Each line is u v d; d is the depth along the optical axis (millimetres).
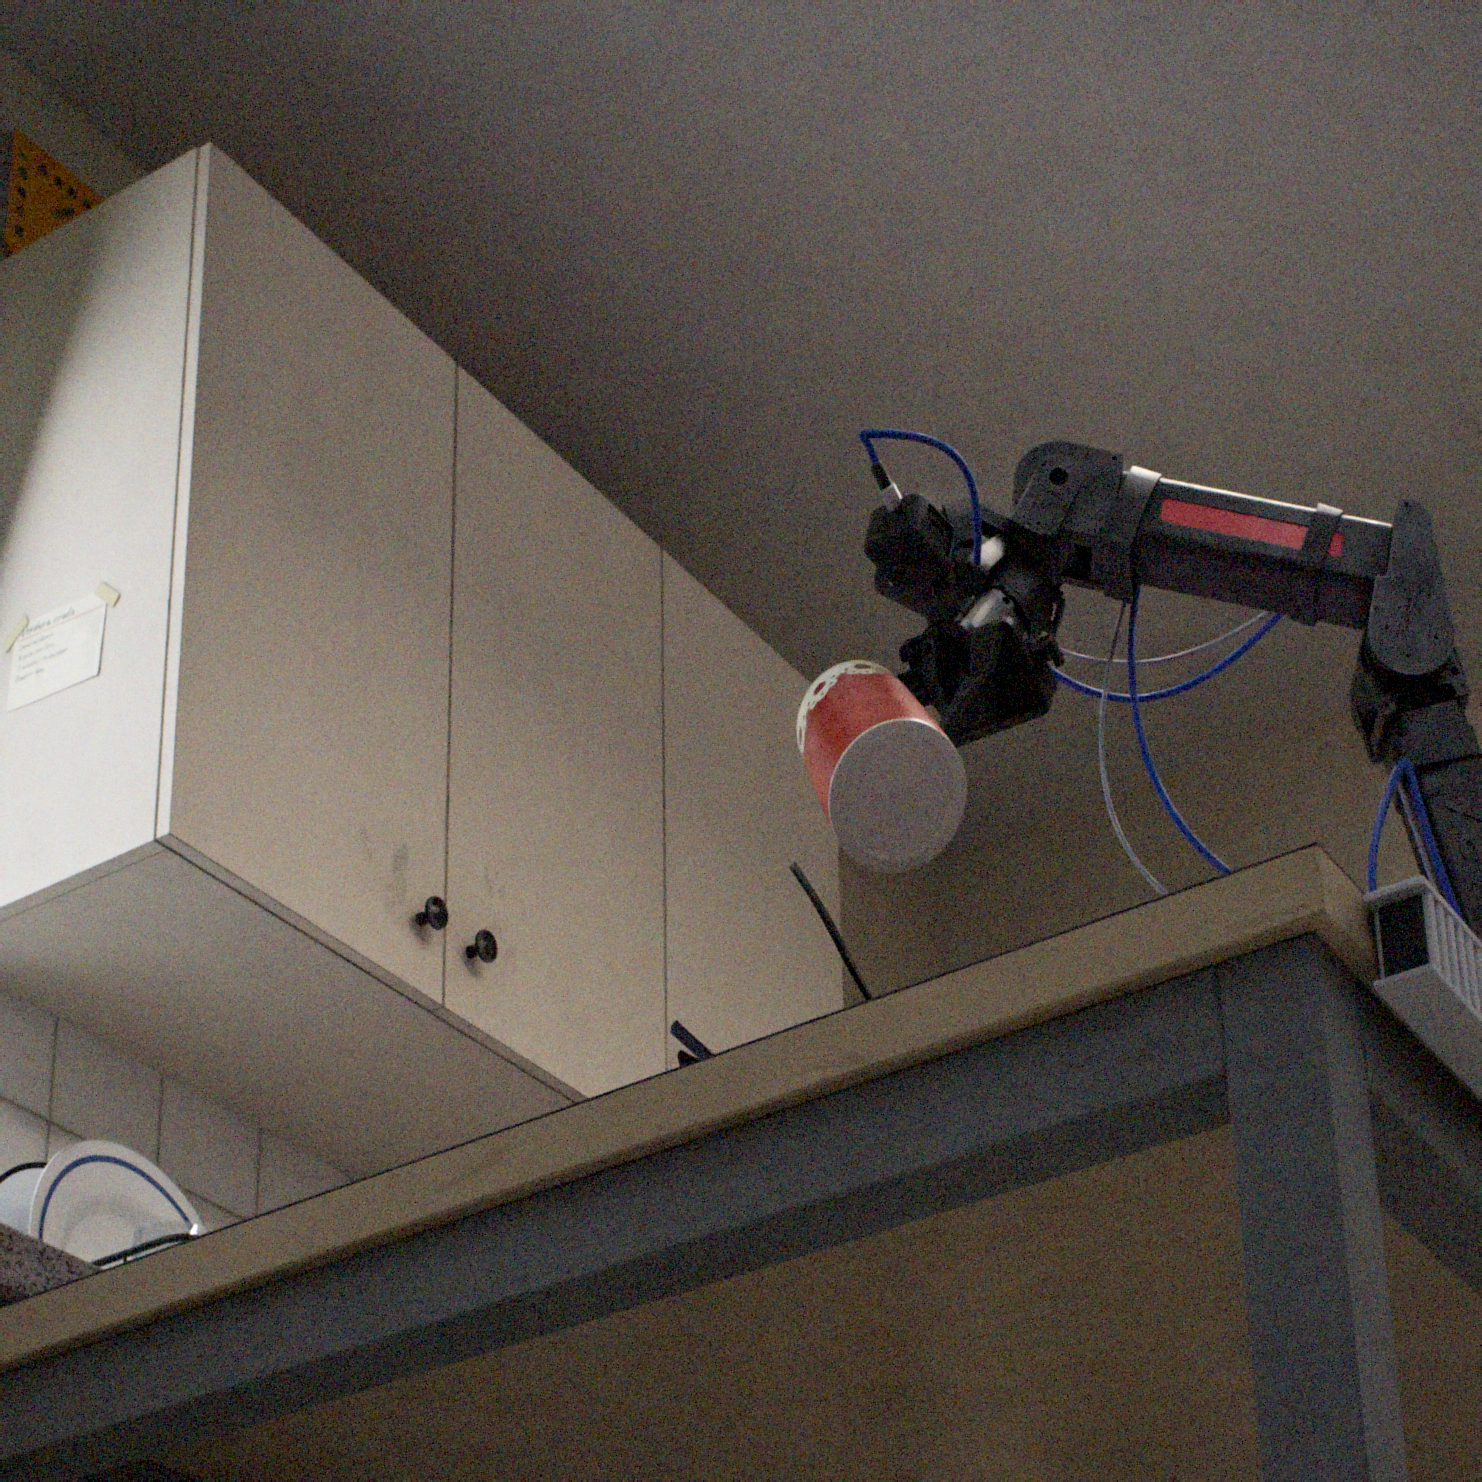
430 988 2978
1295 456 3953
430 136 3384
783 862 3677
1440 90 3386
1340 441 3930
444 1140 3254
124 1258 2346
